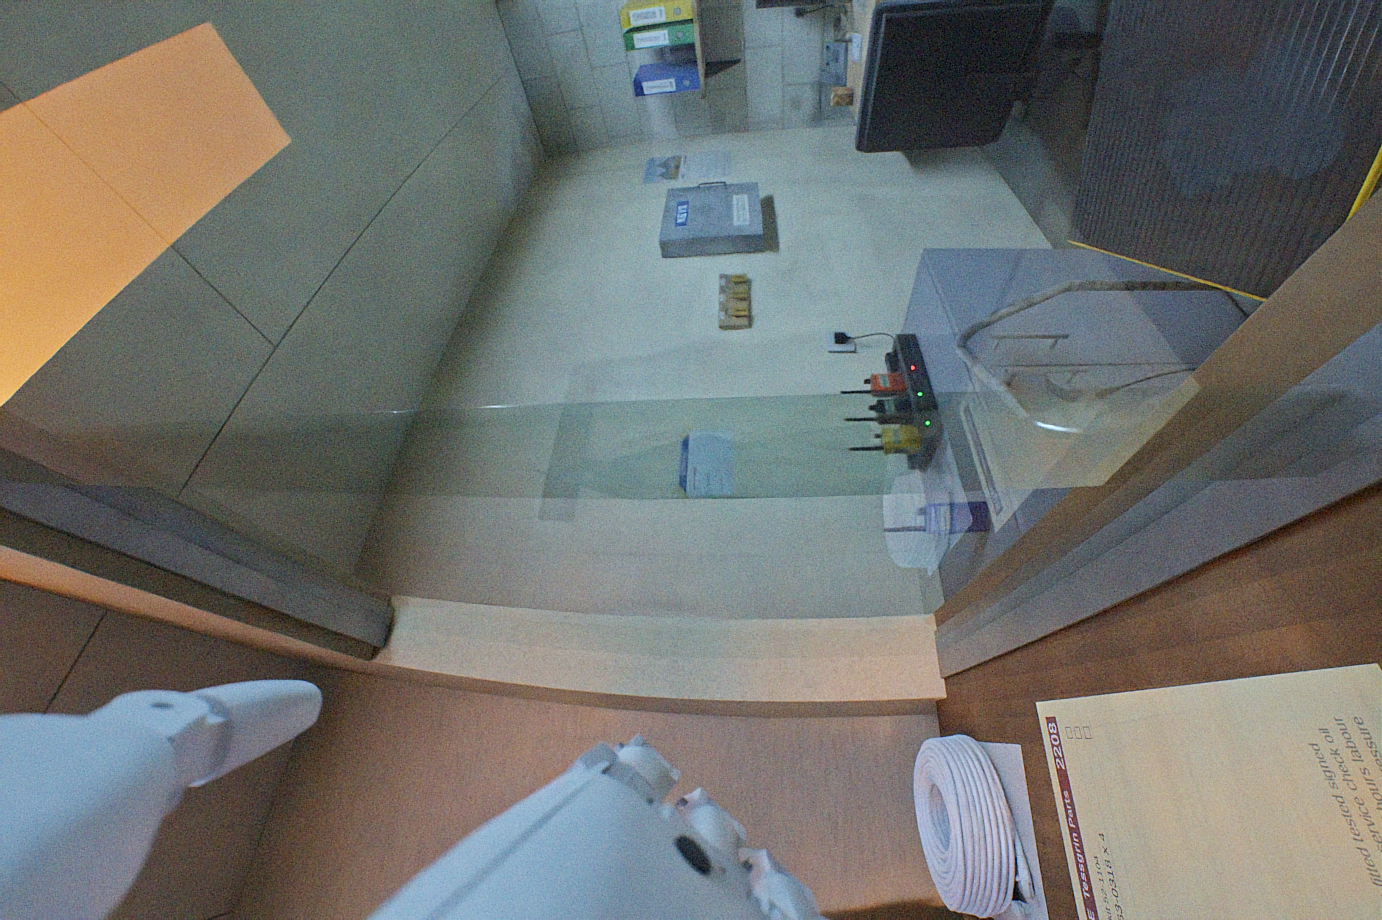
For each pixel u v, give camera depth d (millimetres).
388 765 987
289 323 1108
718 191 2023
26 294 601
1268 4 390
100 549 365
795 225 1956
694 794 107
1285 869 161
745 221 1858
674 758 948
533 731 1009
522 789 939
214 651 877
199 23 826
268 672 995
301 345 1147
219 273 919
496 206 2178
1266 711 177
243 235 970
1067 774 318
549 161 2673
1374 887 131
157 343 797
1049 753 344
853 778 878
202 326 886
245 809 890
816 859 805
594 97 2436
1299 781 160
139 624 743
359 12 1255
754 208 1908
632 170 2438
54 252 633
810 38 2126
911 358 1198
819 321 1617
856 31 1757
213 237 901
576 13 2087
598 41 2195
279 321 1078
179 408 840
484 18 1960
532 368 1668
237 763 64
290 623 565
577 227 2167
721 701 631
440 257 1763
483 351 1761
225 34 881
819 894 770
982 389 874
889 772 874
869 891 761
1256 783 178
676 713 991
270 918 817
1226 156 461
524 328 1799
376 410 1434
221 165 905
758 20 2079
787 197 2093
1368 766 138
